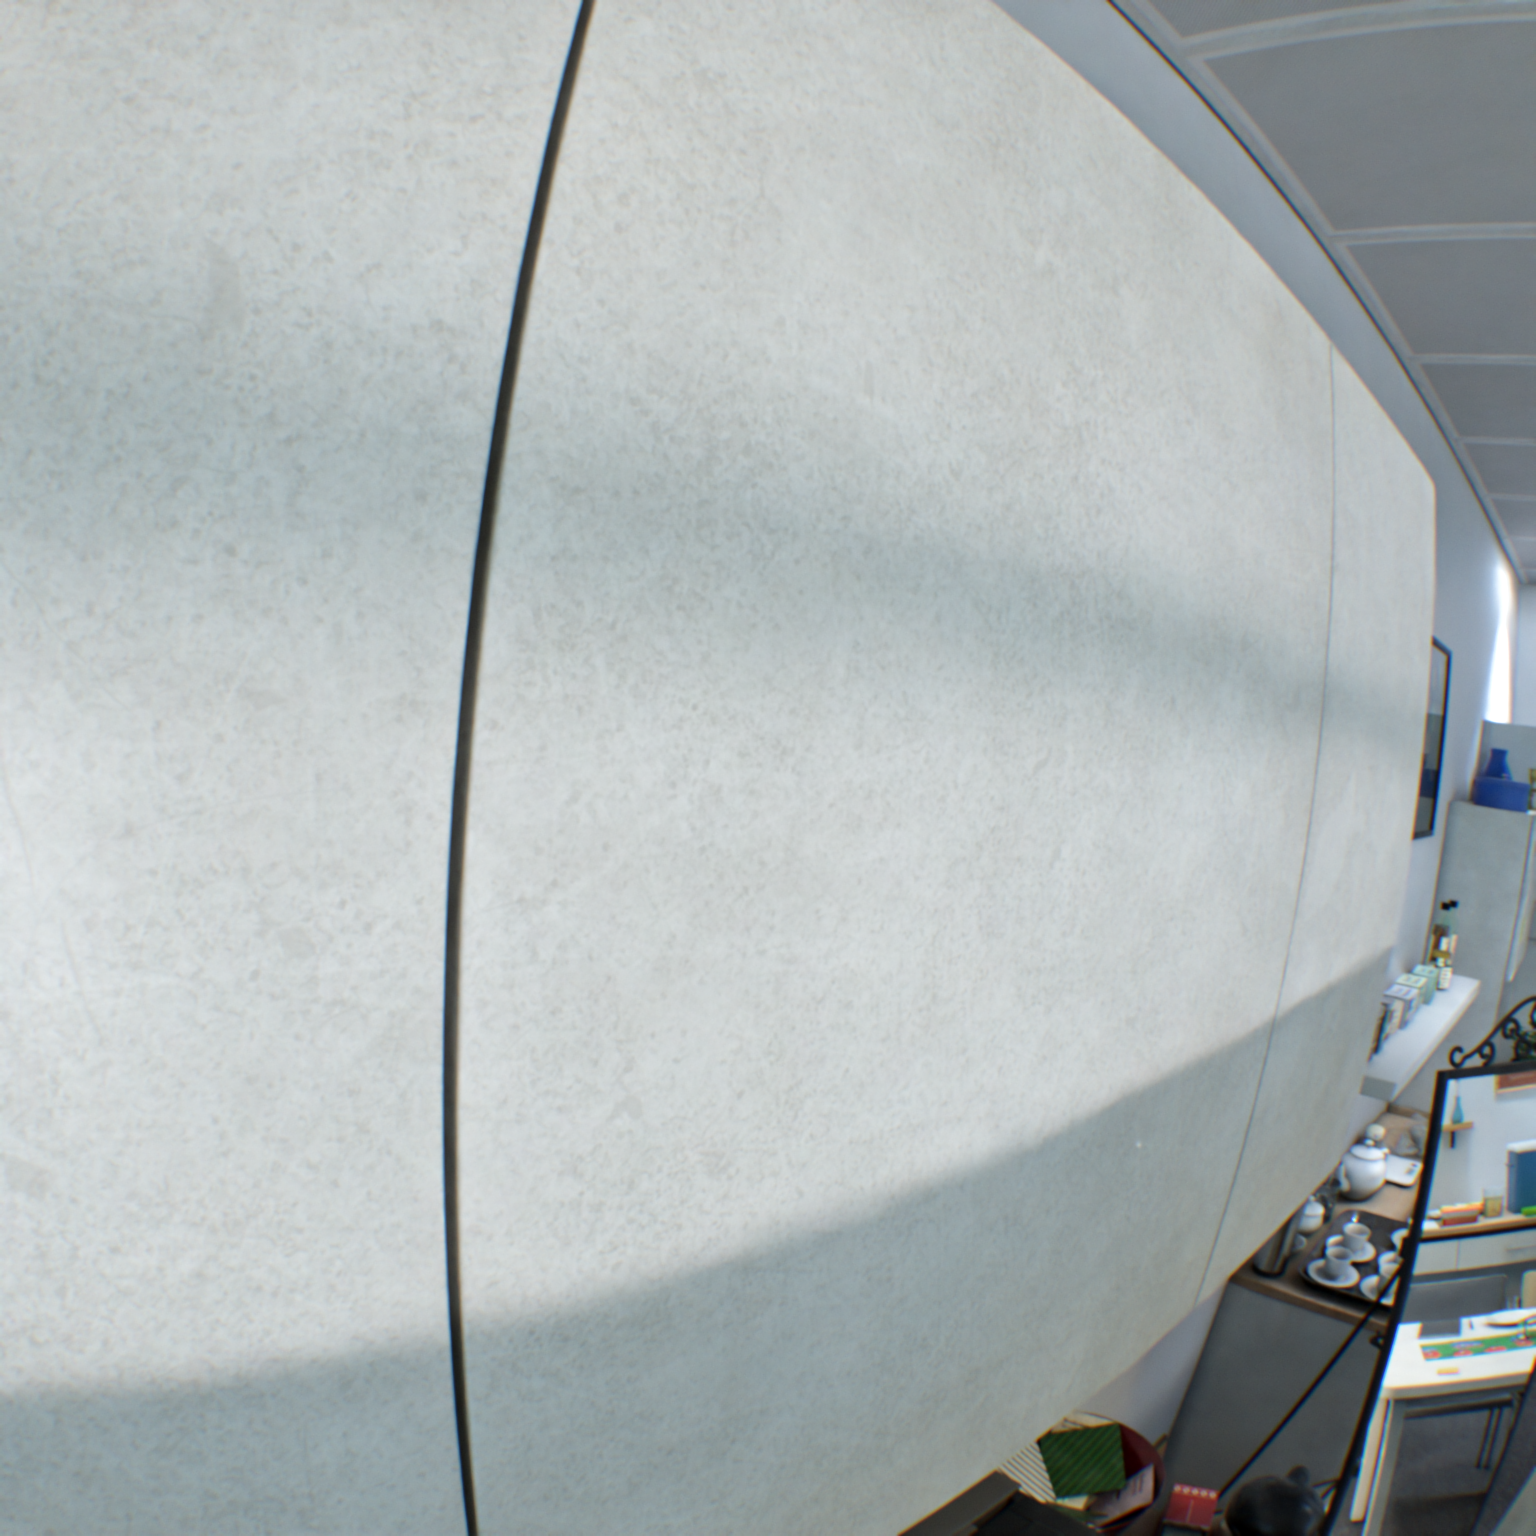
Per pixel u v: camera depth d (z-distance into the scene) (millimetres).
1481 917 2417
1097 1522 971
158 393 172
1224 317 475
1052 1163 446
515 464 231
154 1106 188
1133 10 934
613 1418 287
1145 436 421
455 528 224
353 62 182
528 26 208
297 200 183
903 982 349
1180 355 441
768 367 277
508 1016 249
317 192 185
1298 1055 706
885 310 305
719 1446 323
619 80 229
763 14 255
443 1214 241
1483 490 2542
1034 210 353
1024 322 354
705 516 270
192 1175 194
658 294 250
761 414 278
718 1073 298
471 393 221
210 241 172
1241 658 514
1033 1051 415
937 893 355
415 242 204
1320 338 590
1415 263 1372
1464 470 2409
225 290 177
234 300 179
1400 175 1117
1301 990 678
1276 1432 1175
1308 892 651
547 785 249
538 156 219
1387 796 793
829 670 307
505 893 245
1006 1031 398
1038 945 405
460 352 217
